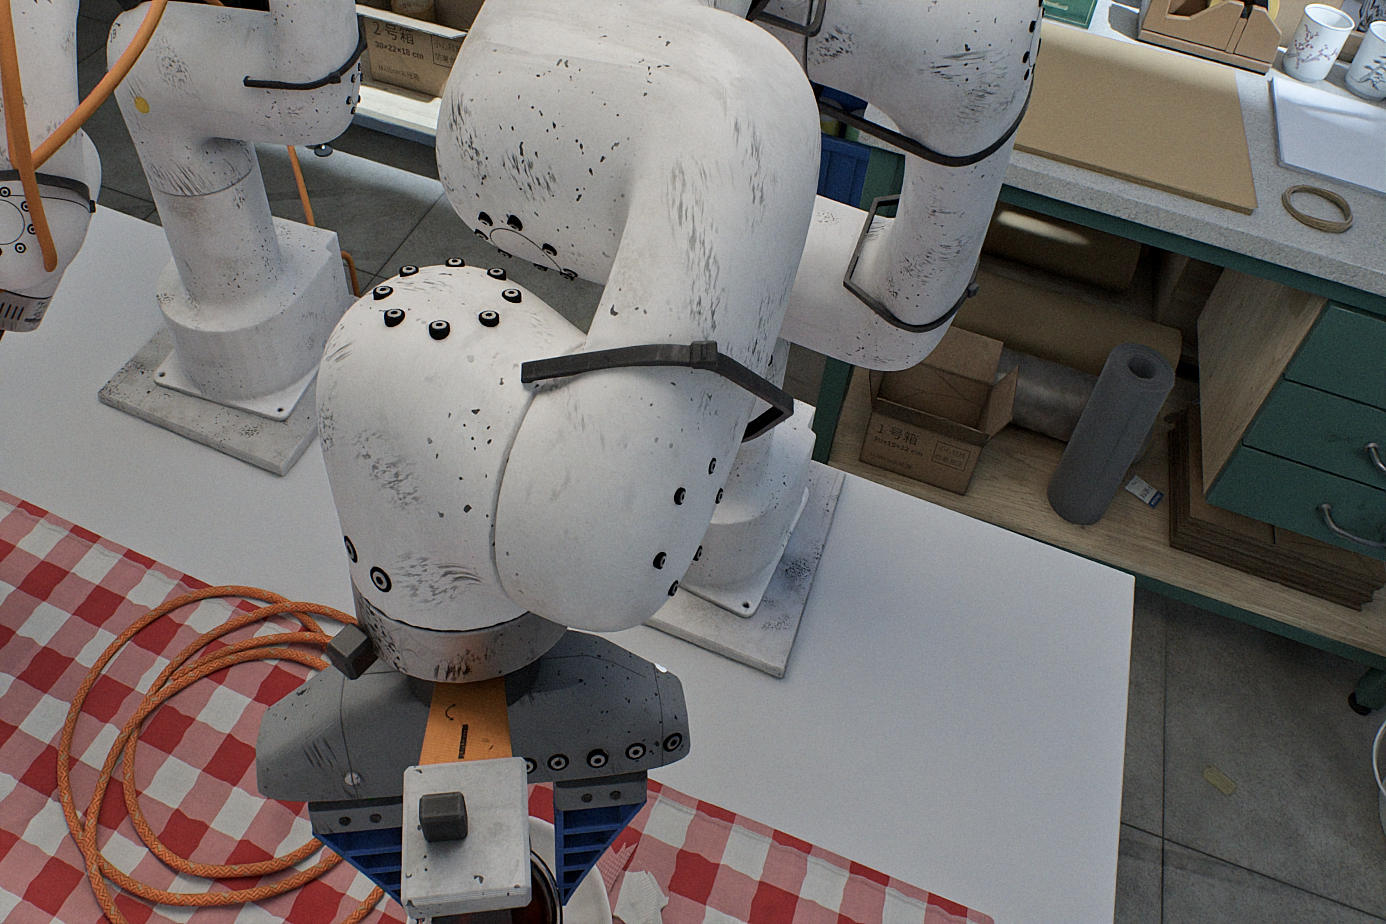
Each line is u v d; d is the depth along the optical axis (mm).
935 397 1840
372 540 294
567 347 280
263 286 790
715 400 272
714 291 264
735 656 721
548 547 261
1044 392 1799
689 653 727
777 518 721
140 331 886
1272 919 1500
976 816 665
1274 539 1663
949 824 660
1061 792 680
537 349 277
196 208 720
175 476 789
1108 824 668
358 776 359
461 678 314
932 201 445
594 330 265
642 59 275
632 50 277
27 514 754
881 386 1867
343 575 744
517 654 318
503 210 303
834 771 678
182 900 579
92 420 818
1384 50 1454
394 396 269
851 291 545
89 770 635
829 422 1732
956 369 1789
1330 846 1581
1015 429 1886
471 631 306
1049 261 2138
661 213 264
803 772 676
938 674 732
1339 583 1657
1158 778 1635
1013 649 750
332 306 858
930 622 760
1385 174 1352
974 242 482
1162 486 1825
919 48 383
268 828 614
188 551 746
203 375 806
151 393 826
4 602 705
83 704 663
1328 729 1716
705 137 267
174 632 702
